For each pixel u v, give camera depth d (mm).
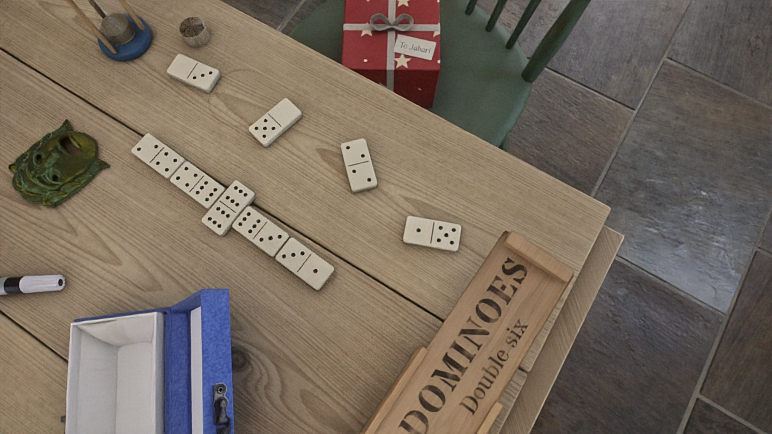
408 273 377
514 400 348
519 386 350
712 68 1287
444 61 798
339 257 389
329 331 365
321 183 402
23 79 438
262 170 406
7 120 426
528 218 388
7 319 375
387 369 356
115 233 392
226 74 435
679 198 1181
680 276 1124
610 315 1102
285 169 406
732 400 1042
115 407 347
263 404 351
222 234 384
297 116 412
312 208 395
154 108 427
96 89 434
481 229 386
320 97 426
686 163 1208
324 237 388
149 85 434
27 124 425
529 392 382
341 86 429
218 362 282
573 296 403
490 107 763
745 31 1319
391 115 419
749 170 1199
